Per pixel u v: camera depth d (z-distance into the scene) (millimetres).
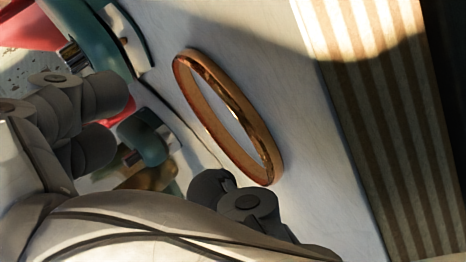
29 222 106
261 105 228
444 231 233
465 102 245
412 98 193
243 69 219
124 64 328
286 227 186
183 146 364
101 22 328
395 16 175
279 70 190
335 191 219
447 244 238
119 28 316
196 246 91
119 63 324
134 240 93
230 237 93
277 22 168
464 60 233
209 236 93
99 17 324
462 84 239
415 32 182
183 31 254
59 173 123
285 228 186
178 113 384
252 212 181
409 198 213
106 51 316
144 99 390
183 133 369
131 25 318
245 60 211
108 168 362
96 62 321
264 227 175
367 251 232
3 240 106
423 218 222
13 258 105
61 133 168
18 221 106
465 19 224
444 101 253
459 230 238
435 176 216
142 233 94
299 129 209
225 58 229
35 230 105
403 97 191
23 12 516
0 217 114
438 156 212
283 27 167
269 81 204
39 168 121
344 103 179
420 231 225
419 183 213
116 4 323
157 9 267
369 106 184
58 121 166
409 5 176
